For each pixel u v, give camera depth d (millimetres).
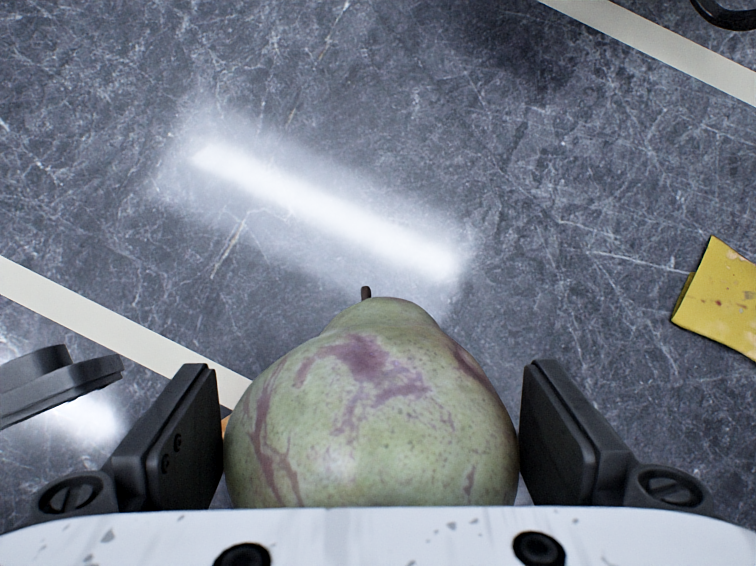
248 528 58
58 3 471
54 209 460
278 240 462
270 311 458
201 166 464
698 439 458
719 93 476
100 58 469
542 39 477
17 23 469
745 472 457
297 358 130
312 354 129
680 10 480
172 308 457
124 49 469
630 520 59
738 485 456
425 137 469
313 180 465
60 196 461
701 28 480
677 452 457
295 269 460
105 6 471
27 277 456
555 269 464
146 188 462
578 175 470
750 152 474
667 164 472
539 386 116
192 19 472
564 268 465
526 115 472
